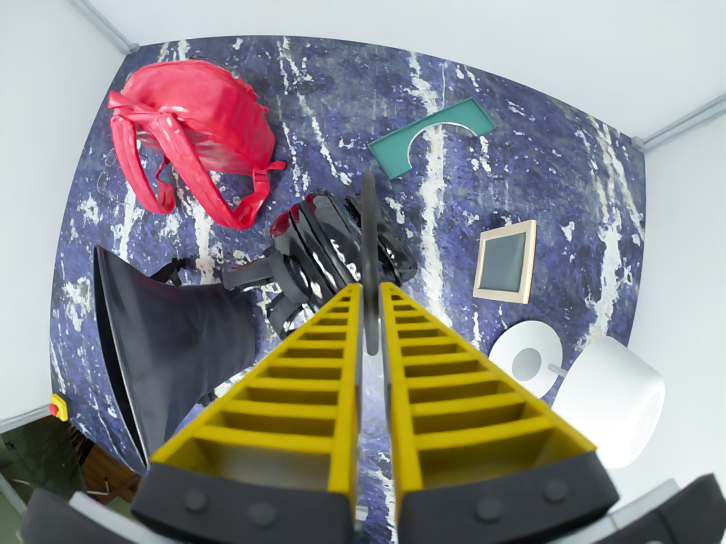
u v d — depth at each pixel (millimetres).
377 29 584
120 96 284
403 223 617
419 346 83
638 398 231
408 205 618
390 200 620
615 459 228
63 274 650
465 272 607
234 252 628
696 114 354
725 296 293
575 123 613
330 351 84
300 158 633
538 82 590
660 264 516
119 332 265
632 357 284
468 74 629
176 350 336
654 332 493
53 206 610
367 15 542
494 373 67
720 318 297
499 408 57
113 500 1094
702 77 264
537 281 600
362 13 538
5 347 445
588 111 602
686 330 390
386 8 508
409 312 102
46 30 334
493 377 66
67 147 603
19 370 495
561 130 614
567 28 389
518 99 622
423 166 621
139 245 640
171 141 375
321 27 608
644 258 582
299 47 650
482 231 610
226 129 416
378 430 597
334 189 626
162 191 603
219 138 425
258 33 650
